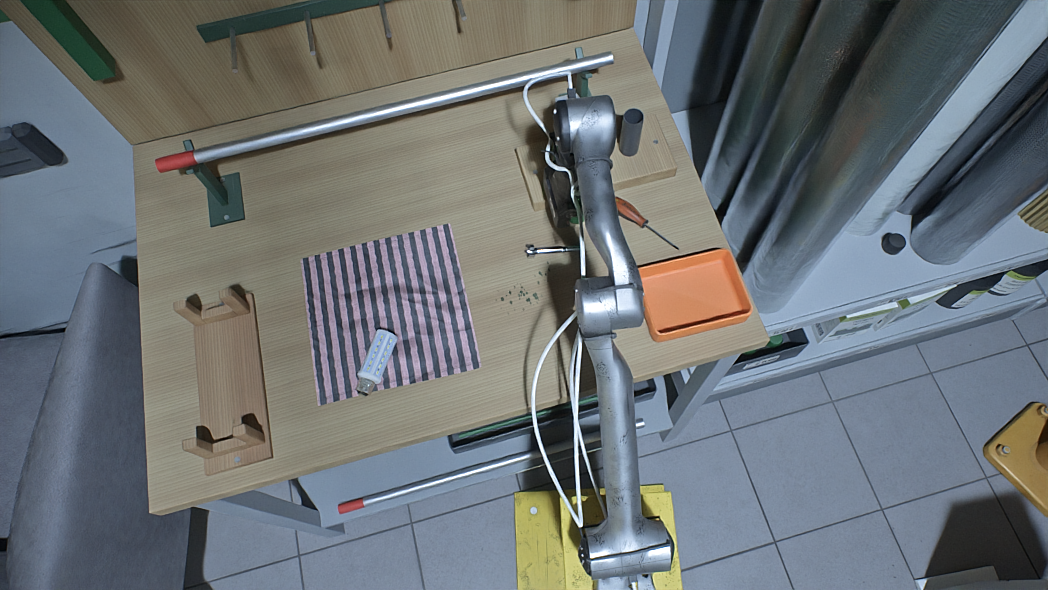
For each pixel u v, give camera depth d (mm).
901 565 1748
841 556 1760
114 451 1301
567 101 834
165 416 1072
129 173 1373
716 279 1134
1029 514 1787
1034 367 1942
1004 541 1763
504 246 1174
